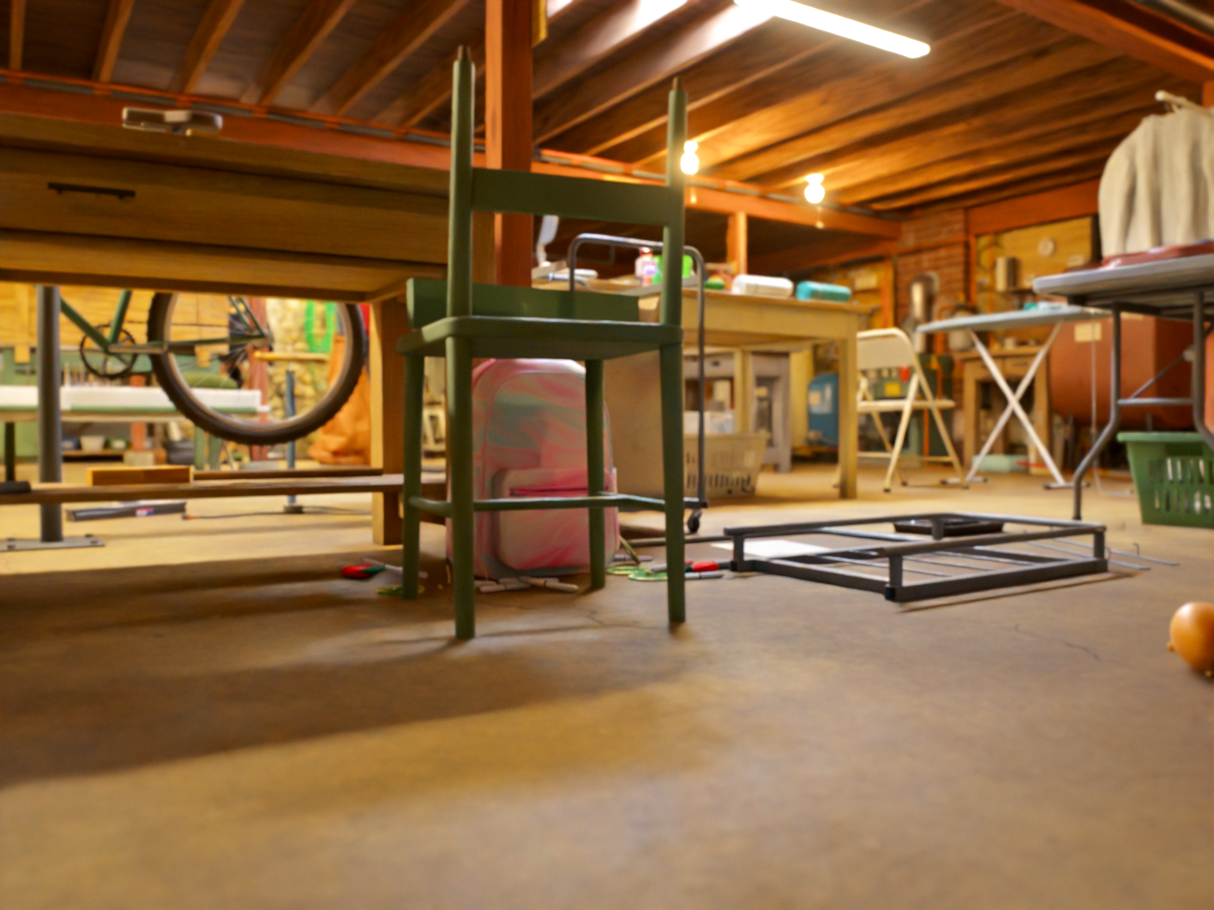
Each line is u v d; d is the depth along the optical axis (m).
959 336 7.613
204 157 1.734
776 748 0.893
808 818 0.728
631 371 2.770
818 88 5.079
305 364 10.578
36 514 3.446
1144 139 4.289
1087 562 1.965
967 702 1.036
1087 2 3.753
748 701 1.051
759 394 9.272
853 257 8.894
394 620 1.509
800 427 8.983
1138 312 3.073
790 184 7.615
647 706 1.034
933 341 8.087
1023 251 7.359
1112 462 6.836
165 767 0.835
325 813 0.738
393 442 2.512
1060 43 4.761
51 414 2.464
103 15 4.483
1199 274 2.543
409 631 1.426
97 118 5.061
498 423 1.905
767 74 5.389
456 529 1.371
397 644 1.338
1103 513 3.381
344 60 5.144
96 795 0.765
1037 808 0.738
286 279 2.252
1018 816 0.723
